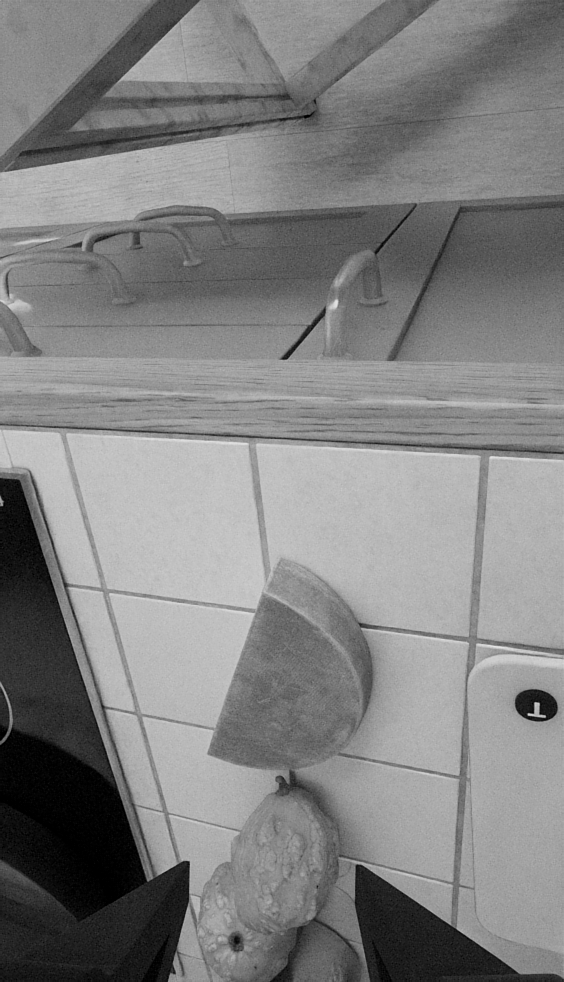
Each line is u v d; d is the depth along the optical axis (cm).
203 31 103.1
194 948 56.2
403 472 28.2
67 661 41.0
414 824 39.3
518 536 28.0
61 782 48.4
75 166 120.0
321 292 53.3
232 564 33.7
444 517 28.6
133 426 31.3
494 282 54.2
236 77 104.8
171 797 45.9
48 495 35.3
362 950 48.0
